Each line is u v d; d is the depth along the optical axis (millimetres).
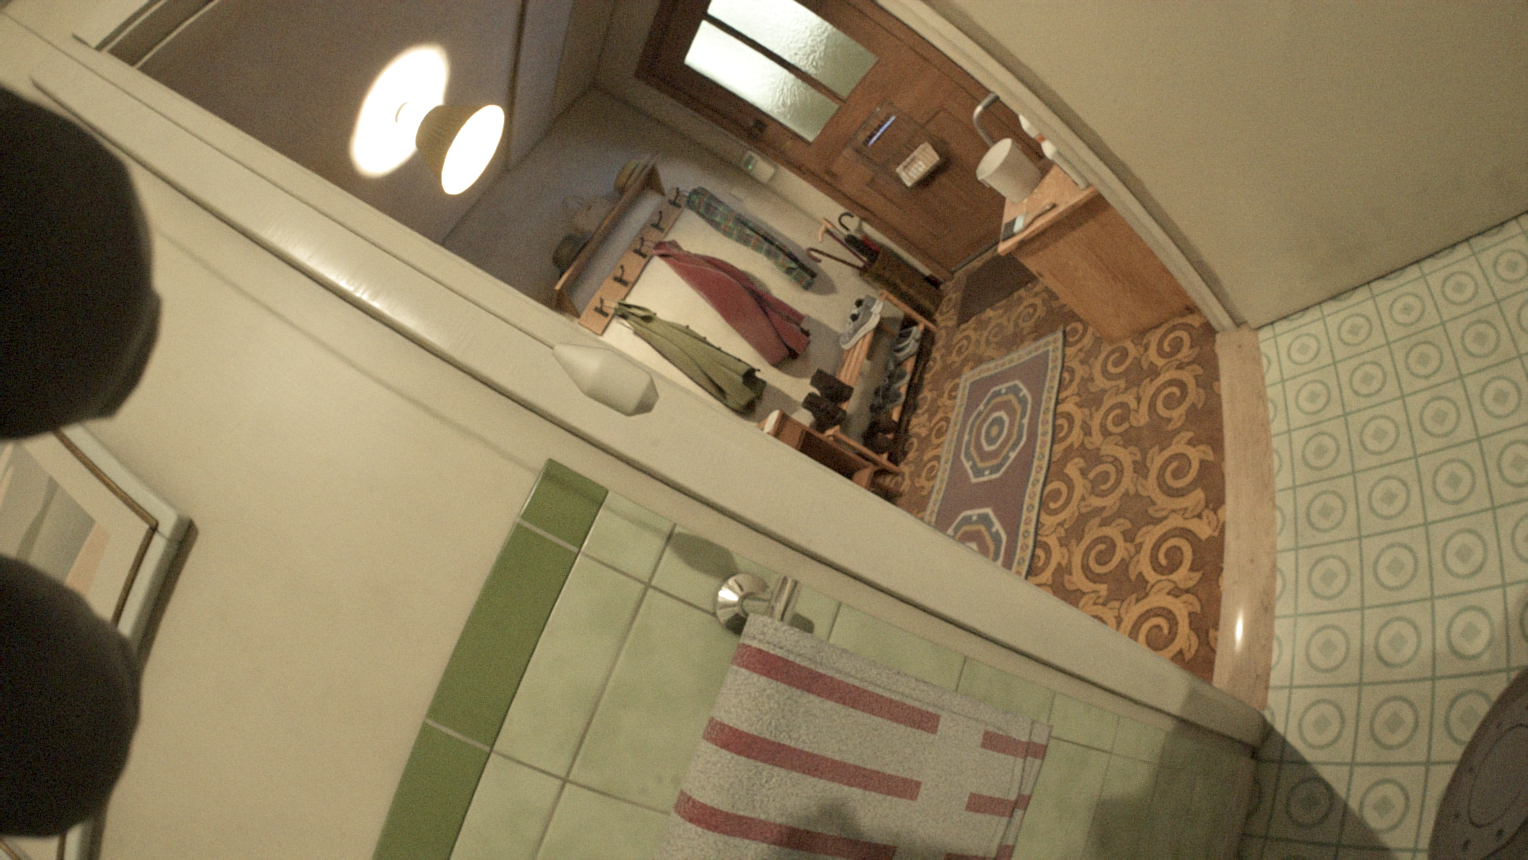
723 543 422
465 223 2251
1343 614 714
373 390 333
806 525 438
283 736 247
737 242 2733
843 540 449
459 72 1493
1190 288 1238
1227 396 1205
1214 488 1141
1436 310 688
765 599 360
